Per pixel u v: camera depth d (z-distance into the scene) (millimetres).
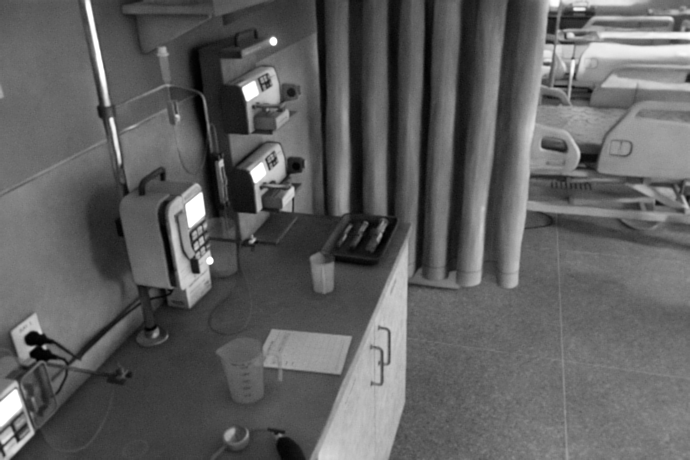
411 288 3465
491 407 2602
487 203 2830
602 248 3816
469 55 2584
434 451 2396
